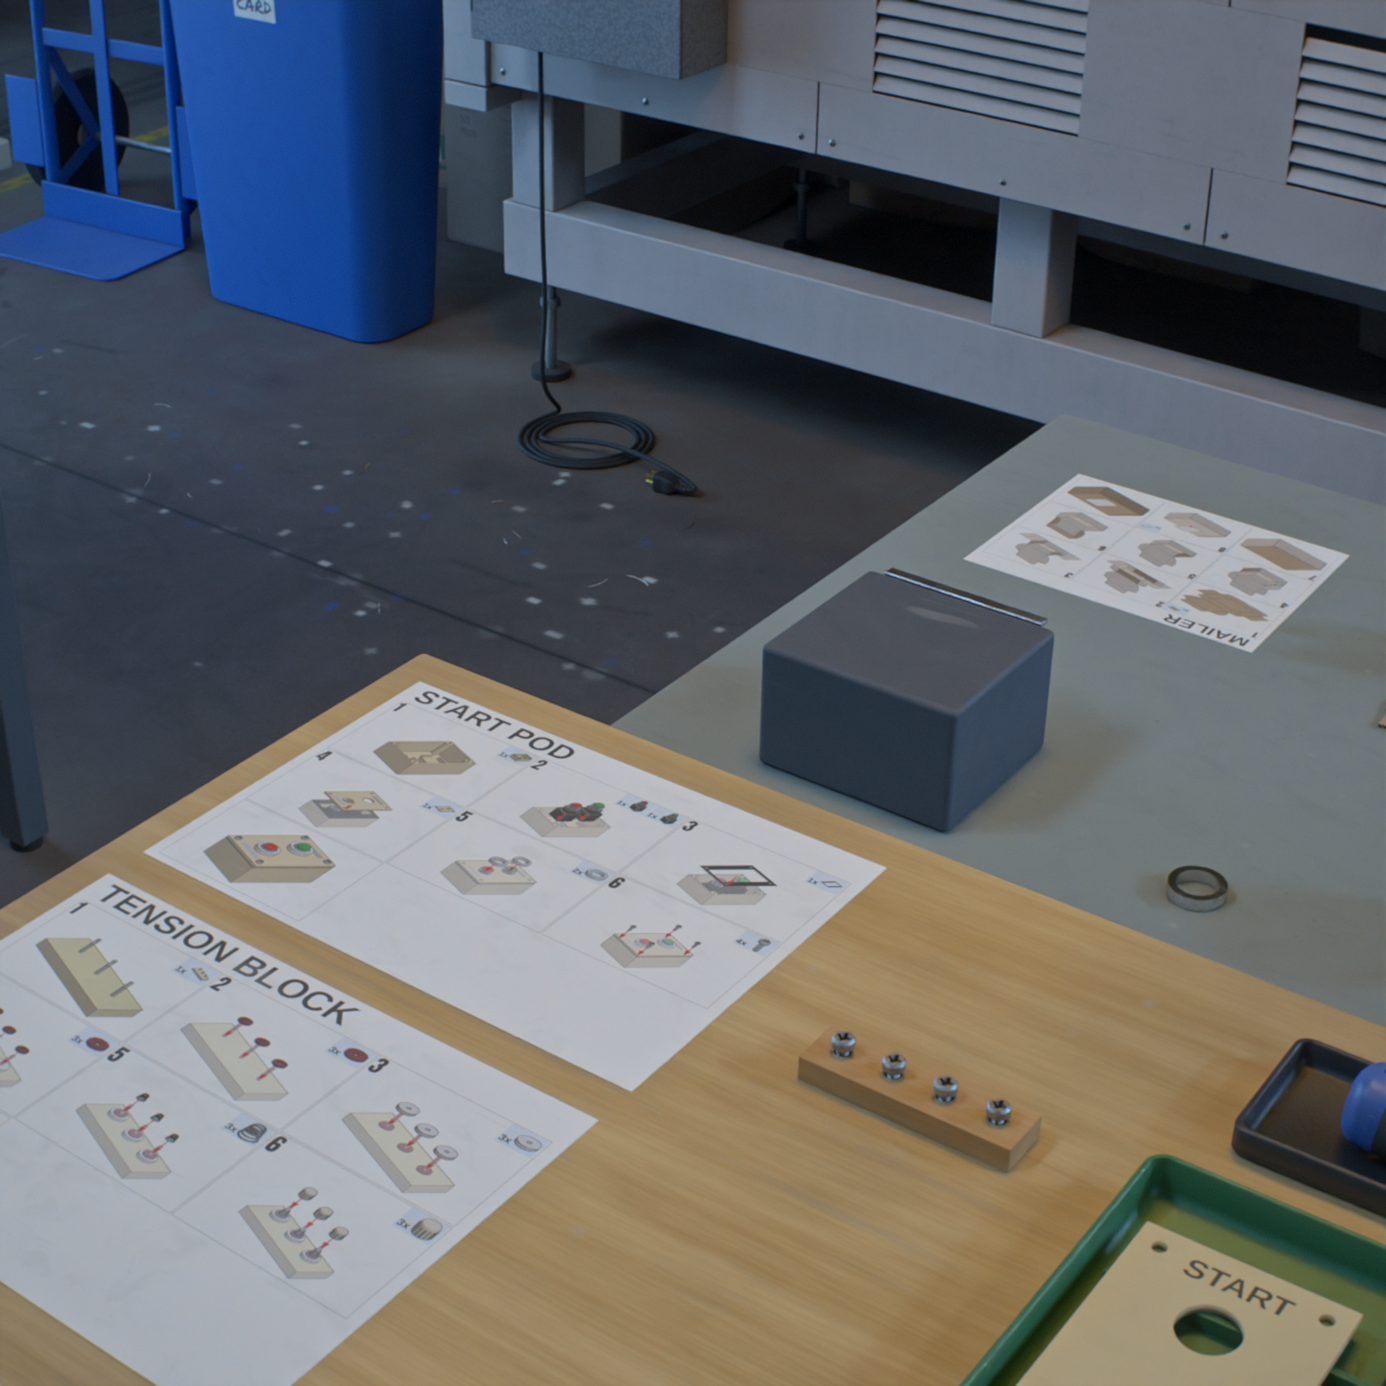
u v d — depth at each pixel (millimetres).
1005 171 2979
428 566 3163
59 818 2623
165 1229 799
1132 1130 855
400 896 973
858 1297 780
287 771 1054
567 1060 884
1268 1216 797
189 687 2877
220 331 3879
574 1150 842
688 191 3856
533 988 922
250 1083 868
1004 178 2984
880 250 4260
